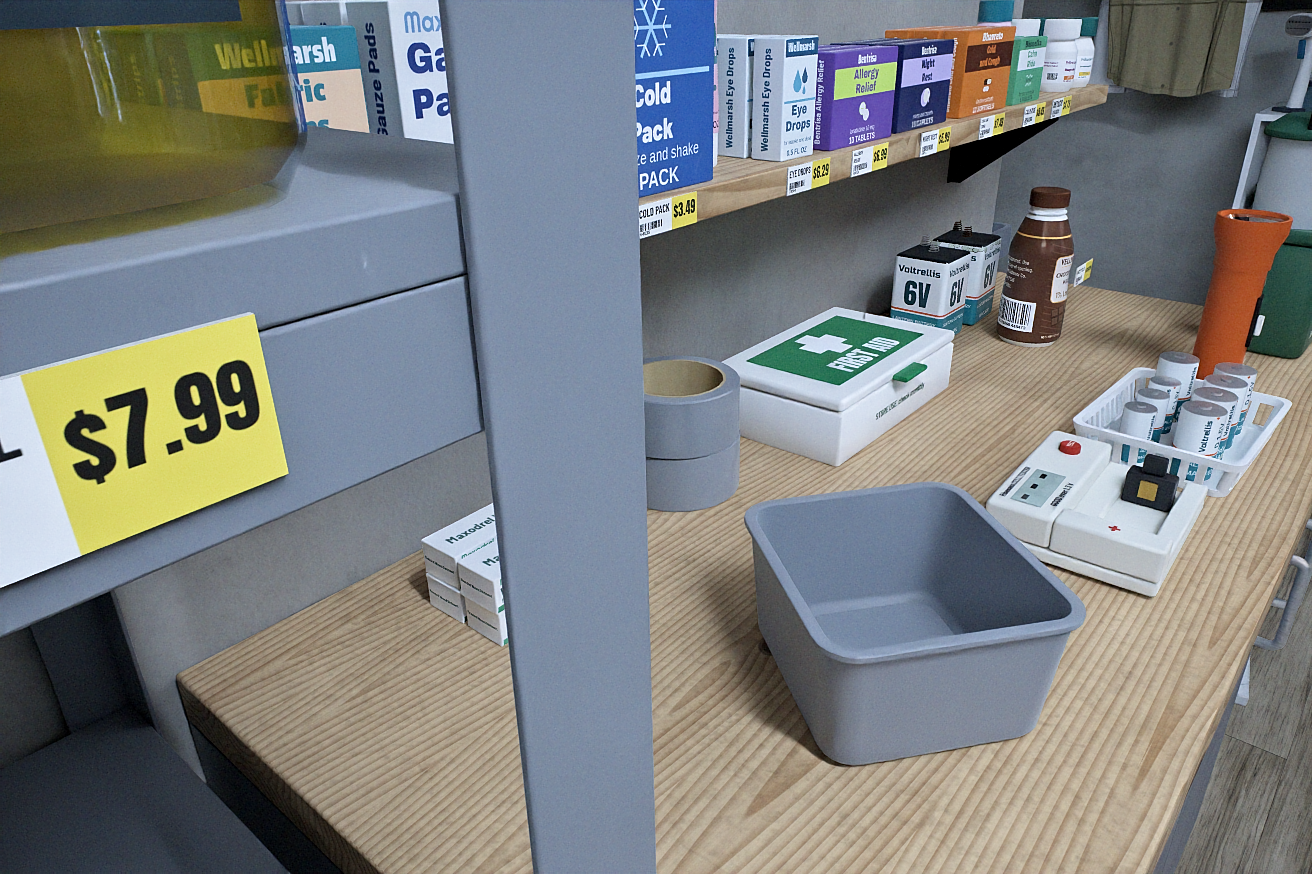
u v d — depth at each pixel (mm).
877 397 830
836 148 734
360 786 490
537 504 158
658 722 528
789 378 828
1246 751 1698
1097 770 490
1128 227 3290
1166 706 532
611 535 176
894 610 612
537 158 137
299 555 624
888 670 458
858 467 805
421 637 603
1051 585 498
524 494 155
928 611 610
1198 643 582
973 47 873
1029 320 1045
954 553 596
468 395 144
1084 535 634
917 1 1044
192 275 107
